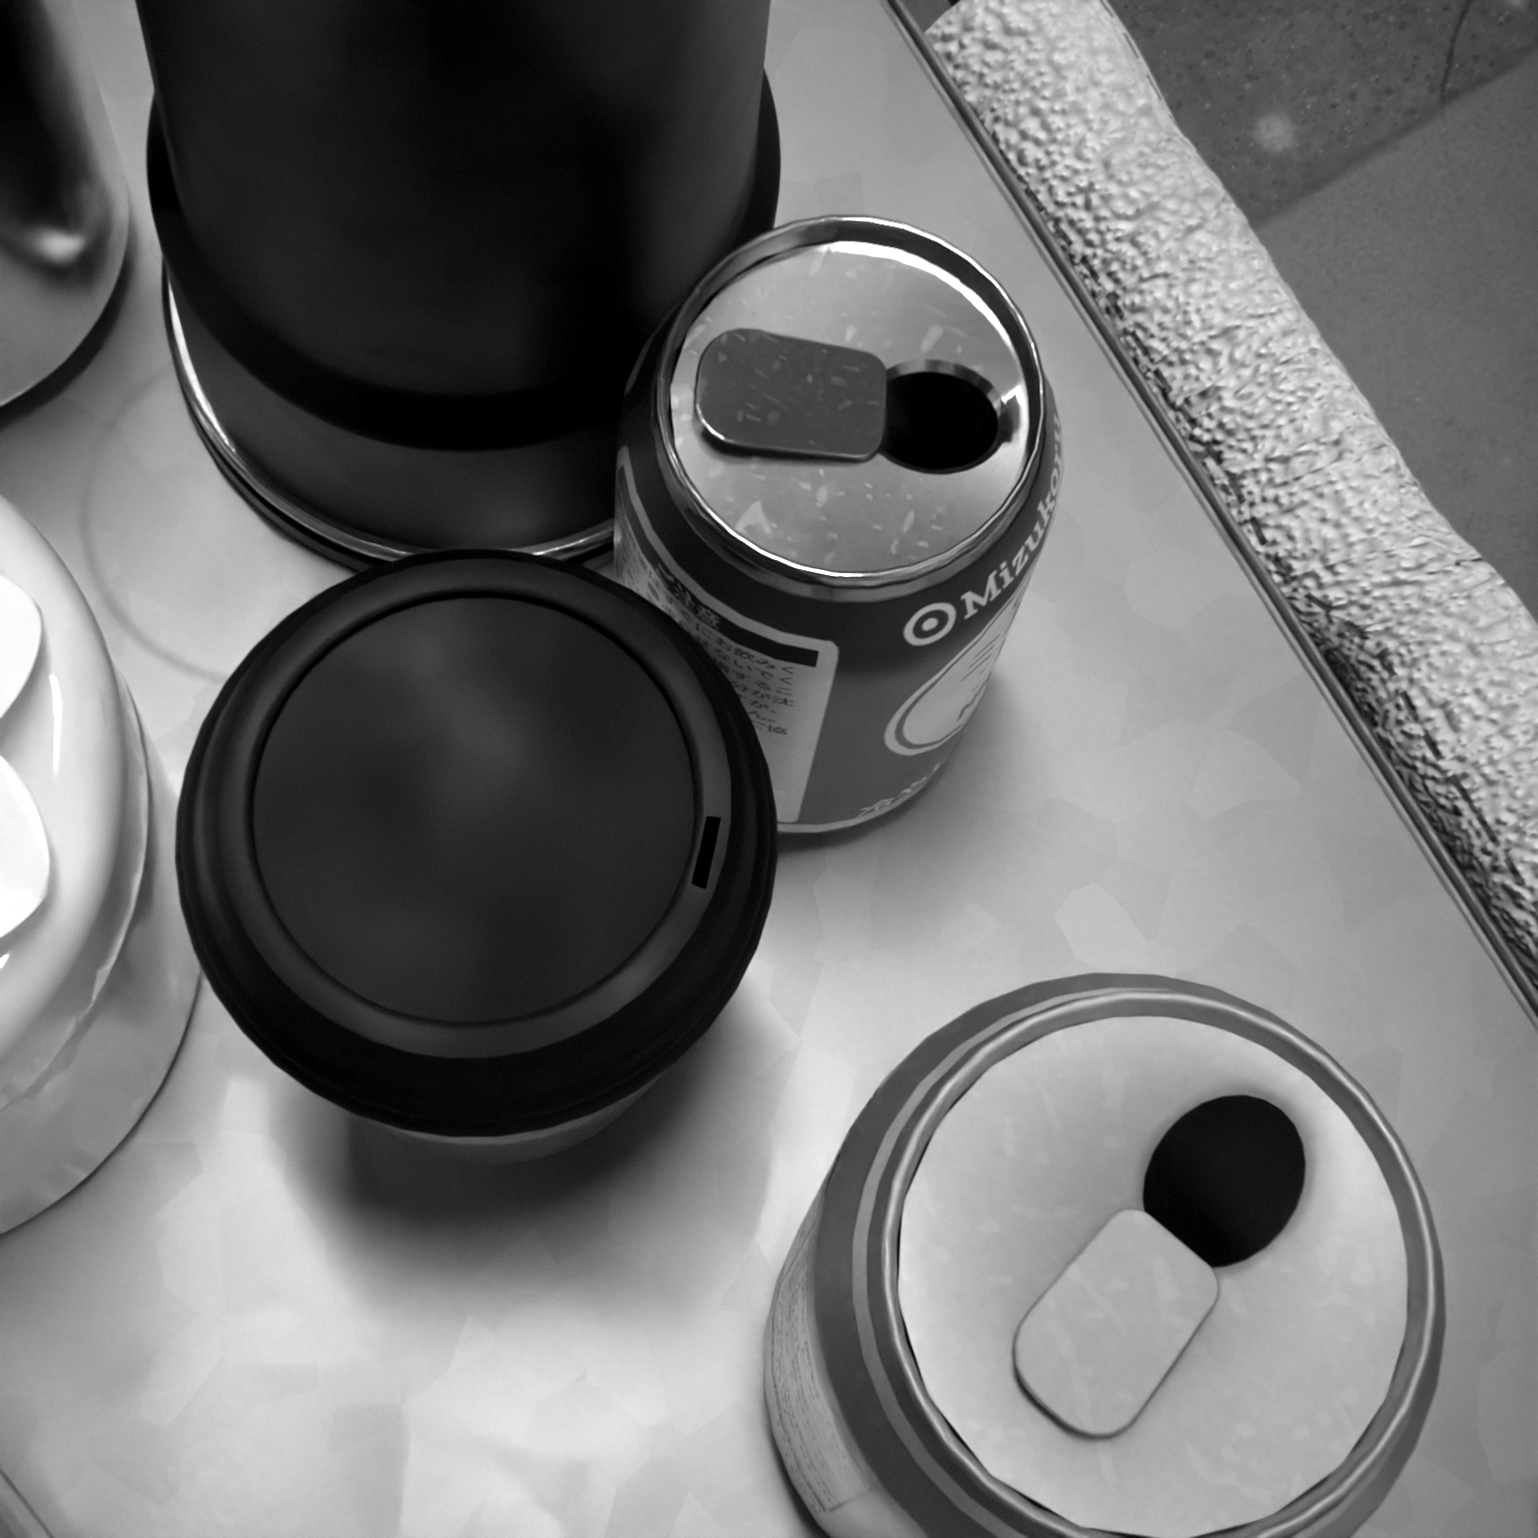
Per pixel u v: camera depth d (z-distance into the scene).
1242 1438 0.290
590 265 0.352
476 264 0.344
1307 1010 0.423
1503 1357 0.411
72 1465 0.399
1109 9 0.541
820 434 0.335
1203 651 0.438
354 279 0.351
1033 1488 0.288
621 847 0.316
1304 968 0.425
